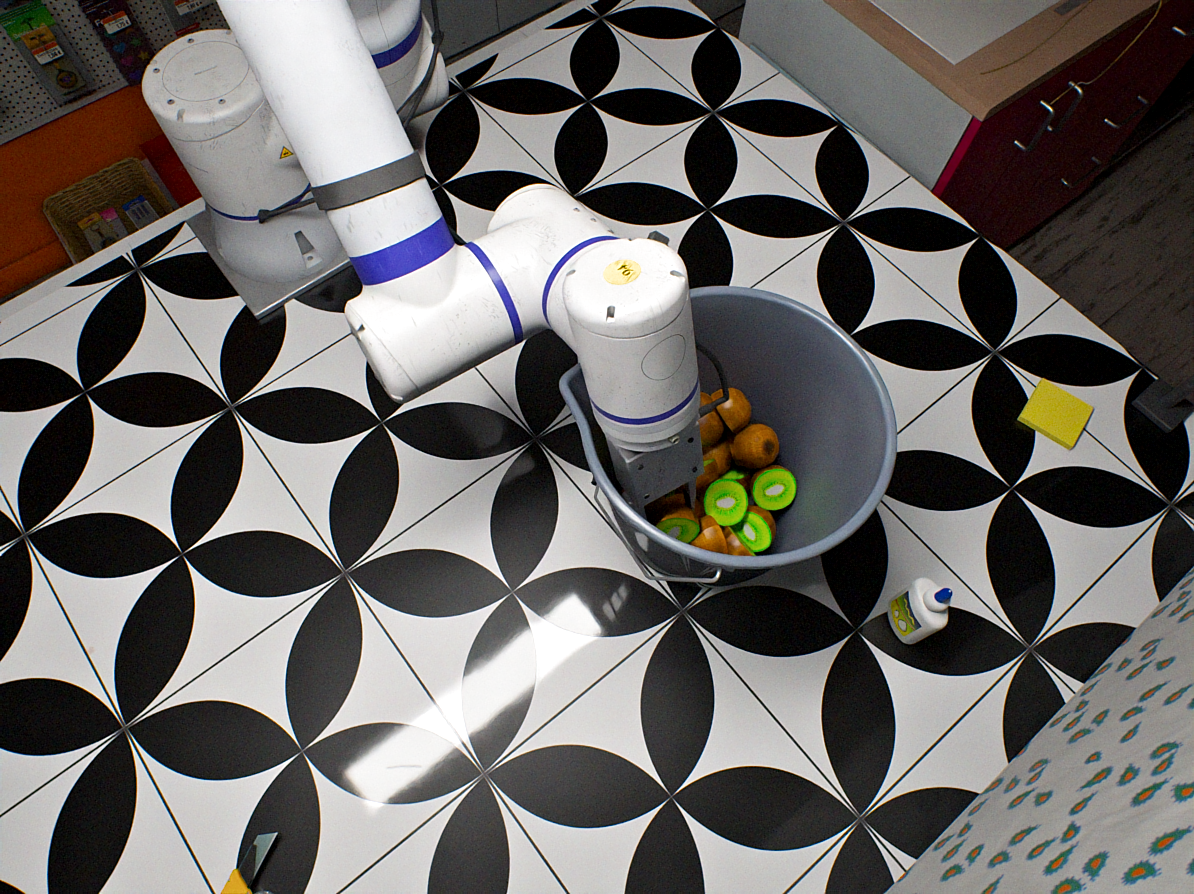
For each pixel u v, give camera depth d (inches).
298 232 44.38
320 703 36.49
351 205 24.28
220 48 37.82
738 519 36.40
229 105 36.23
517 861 33.83
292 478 41.16
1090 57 55.64
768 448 37.29
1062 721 34.96
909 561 39.49
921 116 55.46
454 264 26.28
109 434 42.15
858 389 32.39
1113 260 89.96
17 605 38.27
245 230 42.81
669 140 51.15
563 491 40.95
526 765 35.44
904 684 37.00
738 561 28.24
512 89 52.99
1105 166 91.86
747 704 36.59
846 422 33.74
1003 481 41.33
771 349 35.30
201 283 46.26
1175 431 42.62
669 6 56.58
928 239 47.94
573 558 39.46
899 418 42.83
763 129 51.62
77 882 33.32
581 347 25.43
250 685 36.80
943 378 43.89
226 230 43.43
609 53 54.50
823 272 46.85
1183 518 40.52
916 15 54.58
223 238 44.20
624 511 29.01
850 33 56.44
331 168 23.74
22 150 77.12
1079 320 45.57
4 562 39.16
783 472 37.93
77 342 44.54
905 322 45.42
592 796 34.92
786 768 35.45
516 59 54.20
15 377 43.57
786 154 50.72
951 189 58.58
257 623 38.01
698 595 38.72
